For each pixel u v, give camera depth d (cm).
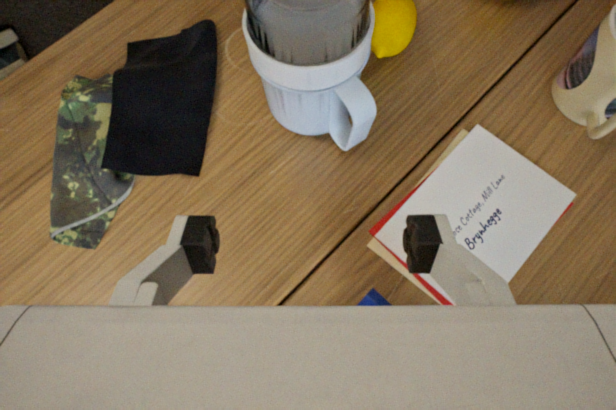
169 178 39.8
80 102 42.0
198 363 9.9
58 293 36.2
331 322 10.7
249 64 44.2
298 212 37.9
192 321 10.8
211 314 11.0
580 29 43.8
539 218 35.9
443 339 10.3
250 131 41.2
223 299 35.4
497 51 43.3
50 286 36.5
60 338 10.4
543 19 44.5
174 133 41.2
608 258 35.1
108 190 38.5
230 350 10.1
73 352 10.1
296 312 11.0
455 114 40.8
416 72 42.8
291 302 35.0
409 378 9.6
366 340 10.3
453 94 41.6
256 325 10.6
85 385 9.5
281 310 11.1
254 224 37.7
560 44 43.2
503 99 41.2
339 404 9.2
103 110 41.4
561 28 44.0
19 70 45.5
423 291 34.8
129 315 11.0
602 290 34.1
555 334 10.3
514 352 10.0
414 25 40.5
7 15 149.1
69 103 41.7
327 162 39.6
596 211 36.6
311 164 39.6
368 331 10.5
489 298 12.0
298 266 36.1
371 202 37.9
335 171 39.2
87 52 45.9
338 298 34.9
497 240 35.4
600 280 34.4
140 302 12.1
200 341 10.3
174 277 14.2
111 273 36.7
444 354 10.0
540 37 44.8
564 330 10.4
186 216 15.1
